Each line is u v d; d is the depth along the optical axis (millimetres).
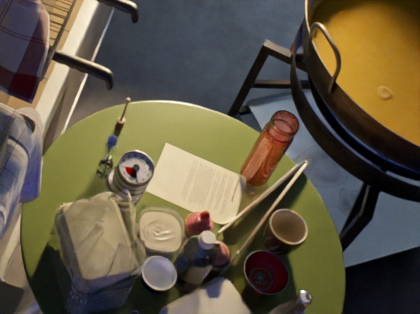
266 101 2979
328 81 2249
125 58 3150
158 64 3157
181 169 2004
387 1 2625
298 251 1912
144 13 3317
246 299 1814
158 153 2024
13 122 1233
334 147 2374
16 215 2358
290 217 1891
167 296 1789
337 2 2584
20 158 1210
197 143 2062
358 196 2471
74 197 1907
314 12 2538
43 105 1838
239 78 3178
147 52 3187
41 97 1851
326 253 1921
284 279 1825
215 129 2099
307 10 2505
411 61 2470
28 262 1787
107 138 2028
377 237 2687
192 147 2052
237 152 2064
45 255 1804
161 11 3340
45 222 1855
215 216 1935
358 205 2466
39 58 1582
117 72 3099
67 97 2344
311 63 2336
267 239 1859
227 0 3443
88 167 1965
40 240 1824
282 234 1915
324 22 2517
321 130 2386
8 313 779
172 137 2061
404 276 2740
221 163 2035
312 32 2241
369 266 2743
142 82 3088
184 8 3372
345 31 2507
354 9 2576
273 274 1851
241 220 1940
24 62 1564
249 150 2074
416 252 2807
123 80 3079
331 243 1940
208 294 1774
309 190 2026
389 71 2429
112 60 3133
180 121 2097
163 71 3139
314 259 1906
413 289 2714
